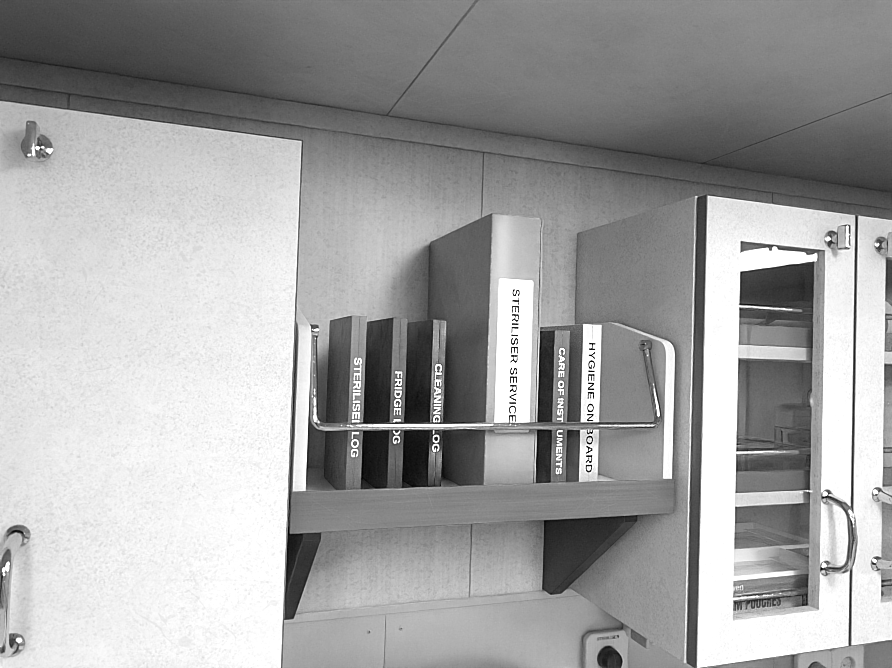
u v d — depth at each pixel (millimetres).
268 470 690
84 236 638
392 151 1071
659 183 1236
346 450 805
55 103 916
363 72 904
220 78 940
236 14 759
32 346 622
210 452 672
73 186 636
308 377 748
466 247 923
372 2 723
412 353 917
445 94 971
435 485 838
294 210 703
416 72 898
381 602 1053
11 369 617
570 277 1172
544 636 1141
